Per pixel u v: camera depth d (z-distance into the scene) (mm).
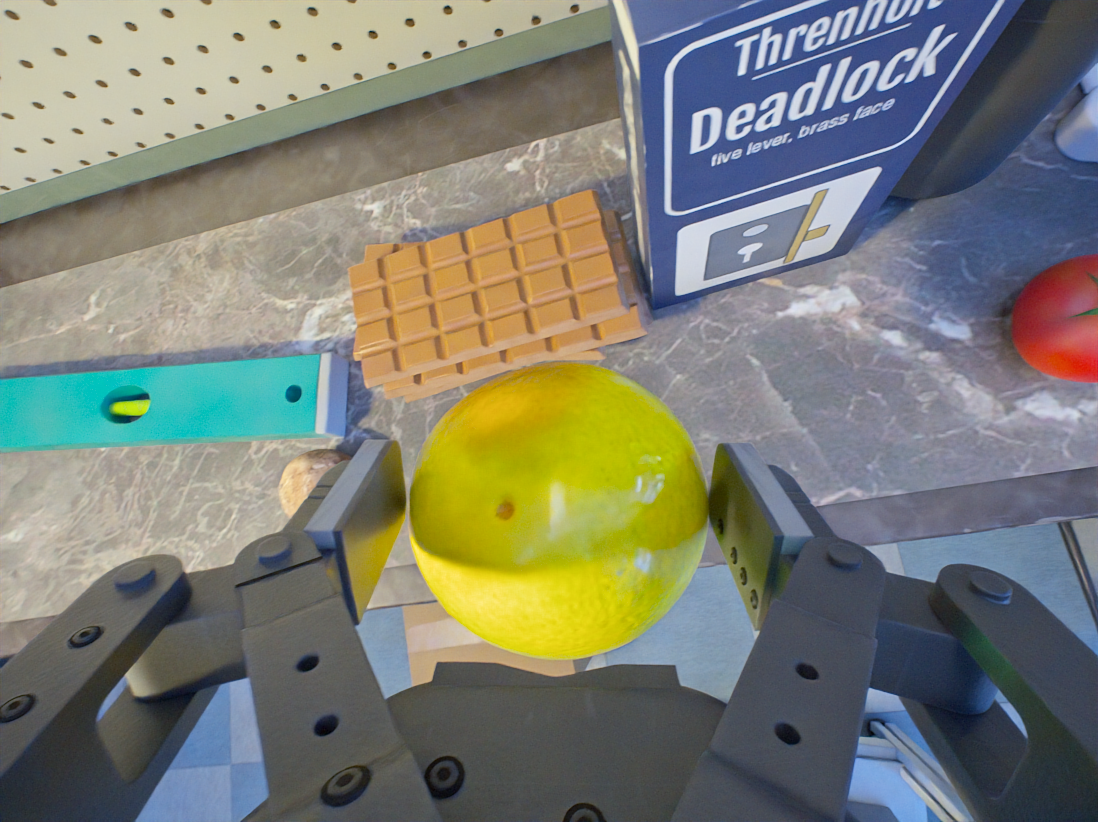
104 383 370
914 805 868
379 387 351
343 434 346
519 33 380
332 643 65
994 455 274
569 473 108
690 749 60
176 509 366
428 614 1012
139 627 75
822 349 300
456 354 302
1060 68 200
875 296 299
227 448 367
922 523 277
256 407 342
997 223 293
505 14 343
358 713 57
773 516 99
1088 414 269
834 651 64
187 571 356
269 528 349
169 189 422
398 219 371
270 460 358
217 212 408
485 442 115
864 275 302
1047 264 285
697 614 1121
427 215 367
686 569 123
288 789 50
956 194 300
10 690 65
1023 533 1030
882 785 881
